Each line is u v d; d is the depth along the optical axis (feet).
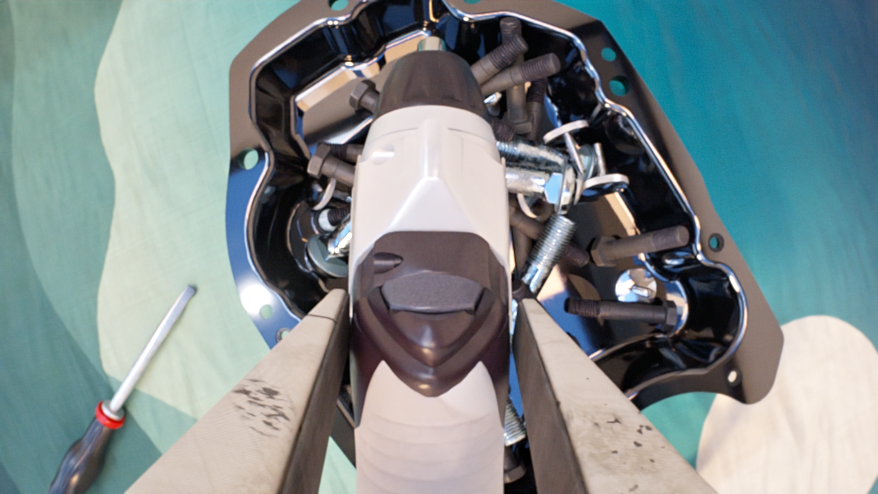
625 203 1.151
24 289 1.227
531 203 1.064
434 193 0.442
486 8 0.954
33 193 1.226
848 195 1.132
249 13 1.198
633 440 0.291
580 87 1.016
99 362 1.215
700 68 1.151
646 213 1.102
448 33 1.051
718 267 0.940
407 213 0.447
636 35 1.158
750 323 0.932
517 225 1.075
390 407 0.410
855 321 1.130
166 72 1.207
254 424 0.286
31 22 1.230
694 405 1.152
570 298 1.159
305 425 0.297
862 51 1.127
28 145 1.228
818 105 1.135
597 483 0.260
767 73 1.143
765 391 0.929
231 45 1.199
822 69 1.134
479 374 0.416
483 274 0.450
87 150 1.217
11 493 1.233
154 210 1.207
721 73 1.149
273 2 1.195
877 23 1.125
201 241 1.201
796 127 1.139
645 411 1.157
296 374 0.339
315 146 1.145
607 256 1.105
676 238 0.919
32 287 1.226
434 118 0.492
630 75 0.943
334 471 1.188
